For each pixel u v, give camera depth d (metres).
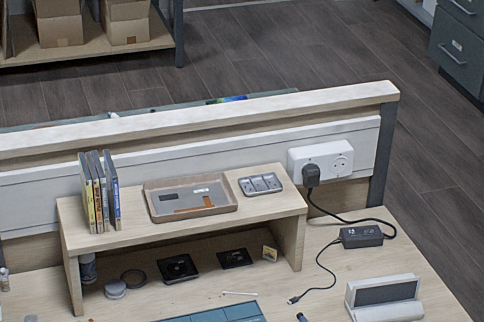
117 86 3.930
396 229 1.874
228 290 1.691
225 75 4.052
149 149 1.670
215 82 3.990
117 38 3.959
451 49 3.844
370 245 1.814
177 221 1.589
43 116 3.682
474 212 3.170
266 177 1.715
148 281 1.707
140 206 1.626
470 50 3.692
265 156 1.760
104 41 4.019
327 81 4.028
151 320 1.614
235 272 1.737
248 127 1.718
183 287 1.695
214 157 1.718
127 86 3.933
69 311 1.628
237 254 1.777
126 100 3.821
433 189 3.291
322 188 1.881
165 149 1.673
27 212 1.647
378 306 1.646
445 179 3.352
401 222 3.106
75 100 3.808
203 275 1.727
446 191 3.282
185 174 1.719
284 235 1.763
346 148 1.775
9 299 1.652
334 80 4.039
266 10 4.727
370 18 4.672
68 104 3.776
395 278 1.648
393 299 1.645
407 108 3.828
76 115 3.696
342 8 4.780
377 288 1.615
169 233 1.565
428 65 4.201
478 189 3.299
